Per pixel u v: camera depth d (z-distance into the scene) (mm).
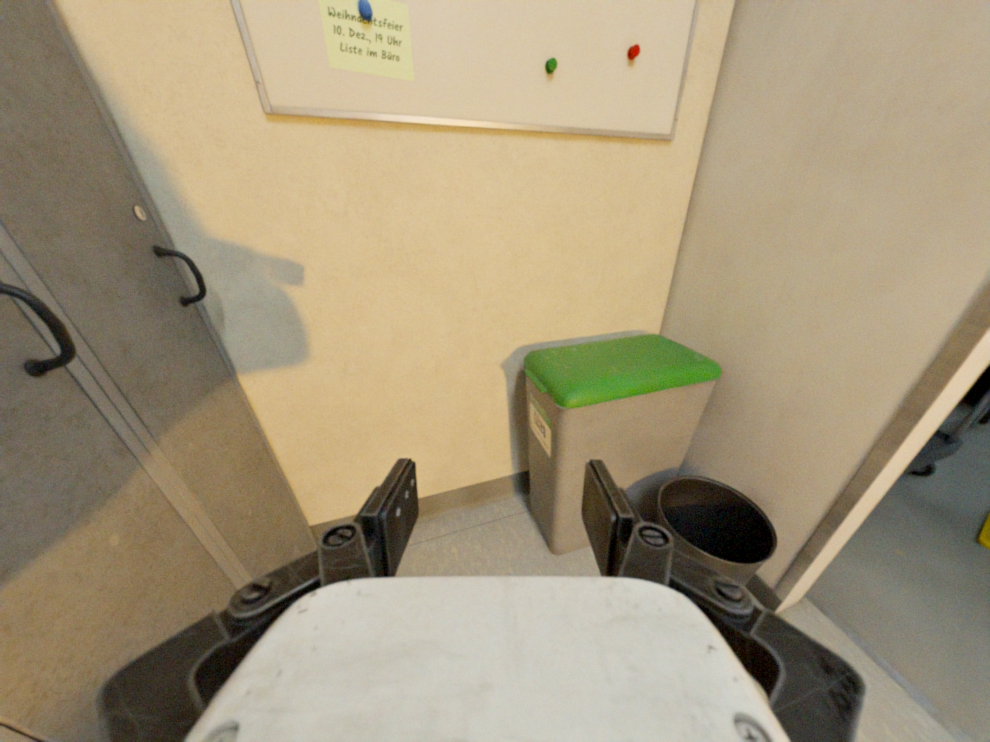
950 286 510
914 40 505
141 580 432
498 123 689
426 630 63
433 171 703
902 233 550
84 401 398
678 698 53
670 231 962
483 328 911
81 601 360
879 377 606
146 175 569
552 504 928
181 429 545
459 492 1173
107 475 411
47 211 392
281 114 580
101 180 472
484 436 1093
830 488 711
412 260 771
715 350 930
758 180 751
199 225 621
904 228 547
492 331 924
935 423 597
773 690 68
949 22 473
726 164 816
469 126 676
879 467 624
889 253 568
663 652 60
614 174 832
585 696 52
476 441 1092
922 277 536
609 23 675
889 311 579
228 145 584
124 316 473
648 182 871
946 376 527
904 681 762
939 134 497
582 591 73
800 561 794
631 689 54
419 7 576
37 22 418
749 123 750
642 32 701
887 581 966
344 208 682
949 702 730
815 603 913
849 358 644
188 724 61
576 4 644
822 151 633
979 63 455
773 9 672
